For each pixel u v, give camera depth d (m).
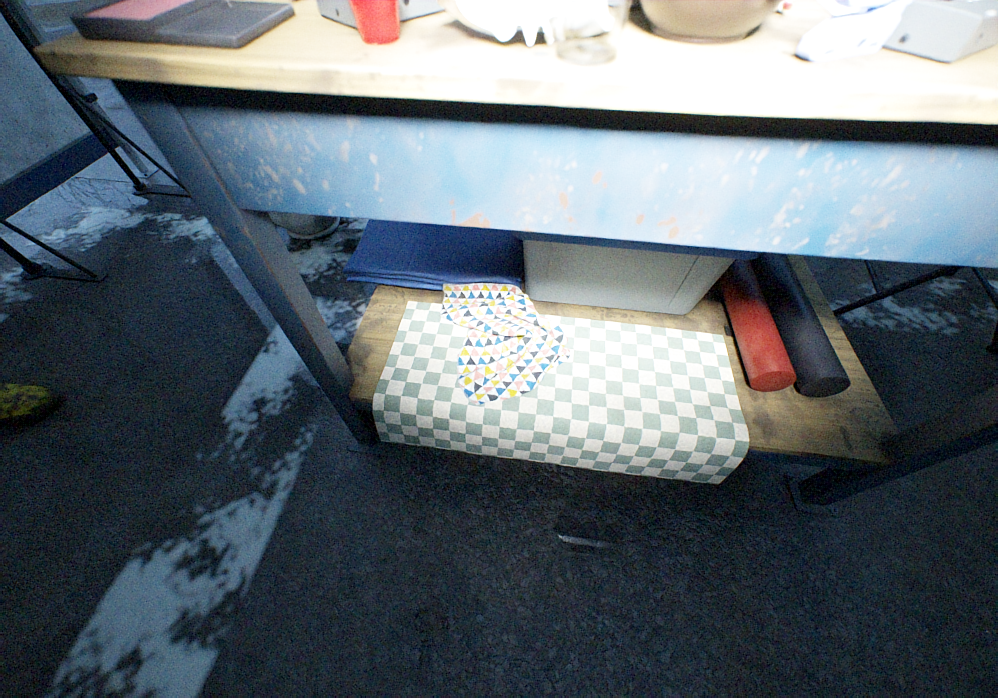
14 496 0.949
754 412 0.789
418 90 0.305
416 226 1.071
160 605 0.811
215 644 0.771
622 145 0.345
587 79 0.285
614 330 0.918
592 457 0.817
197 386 1.136
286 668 0.748
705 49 0.320
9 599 0.821
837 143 0.321
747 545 0.874
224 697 0.725
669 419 0.769
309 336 0.650
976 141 0.309
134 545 0.880
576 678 0.737
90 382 1.146
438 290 1.006
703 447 0.755
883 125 0.308
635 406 0.790
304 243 1.538
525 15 0.315
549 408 0.786
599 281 0.888
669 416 0.773
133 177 1.722
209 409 1.090
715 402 0.799
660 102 0.289
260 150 0.397
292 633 0.780
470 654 0.759
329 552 0.869
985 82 0.271
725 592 0.820
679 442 0.757
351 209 0.440
